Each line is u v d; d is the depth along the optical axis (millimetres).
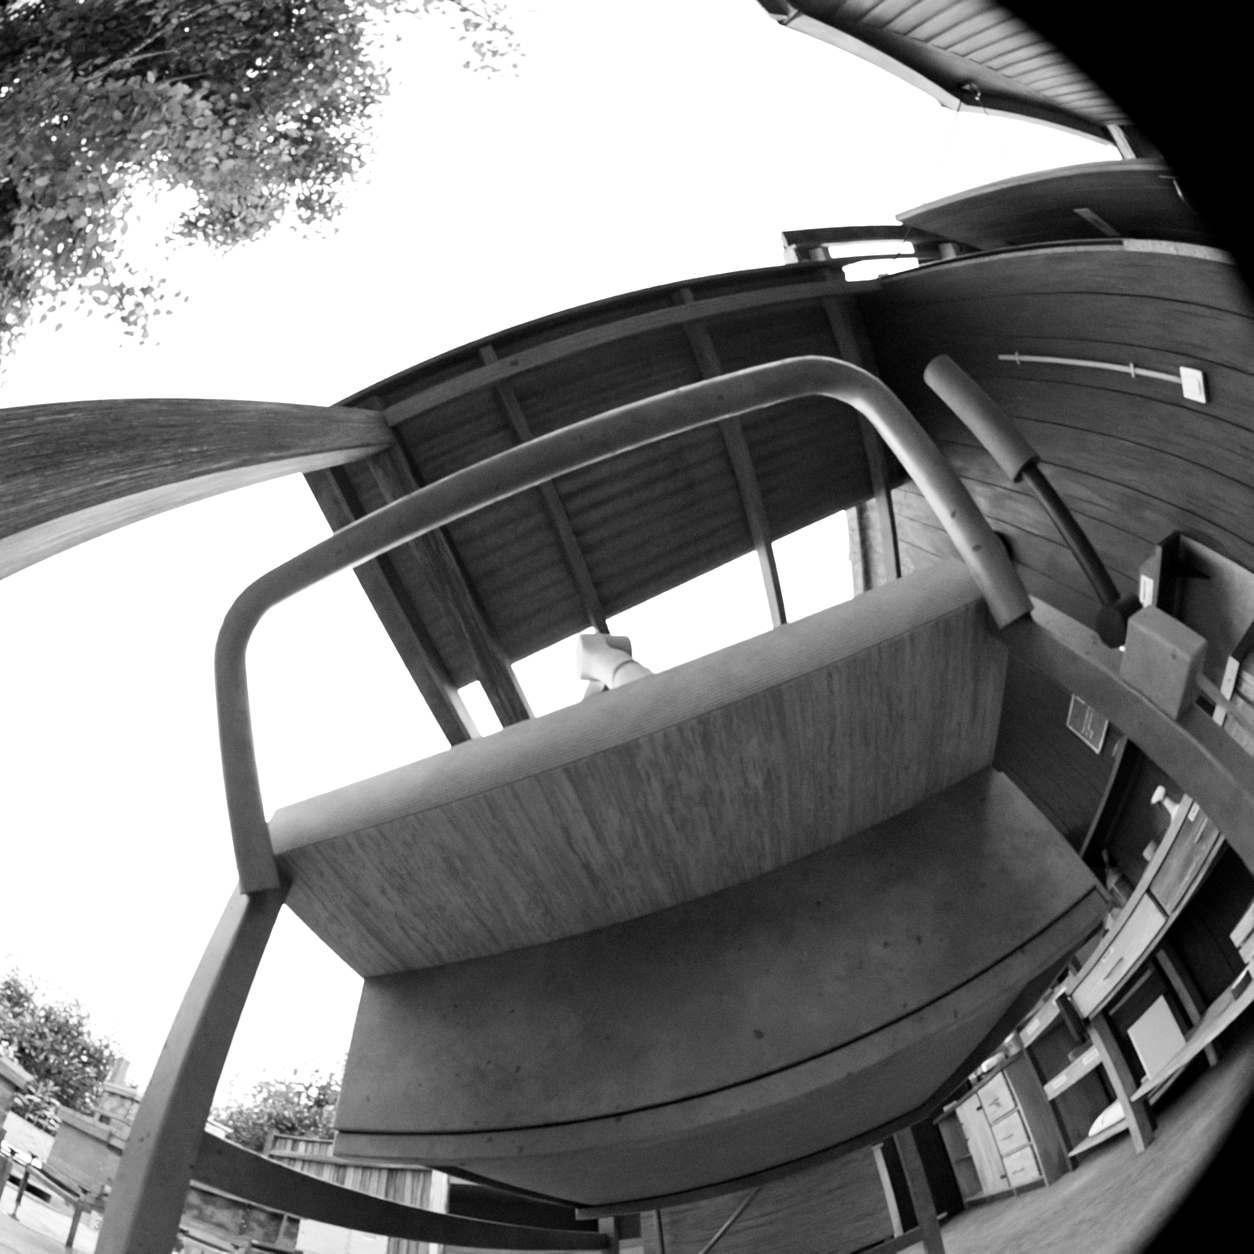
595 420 260
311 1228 1899
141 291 3022
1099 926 1087
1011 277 743
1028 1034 1205
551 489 1807
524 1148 207
